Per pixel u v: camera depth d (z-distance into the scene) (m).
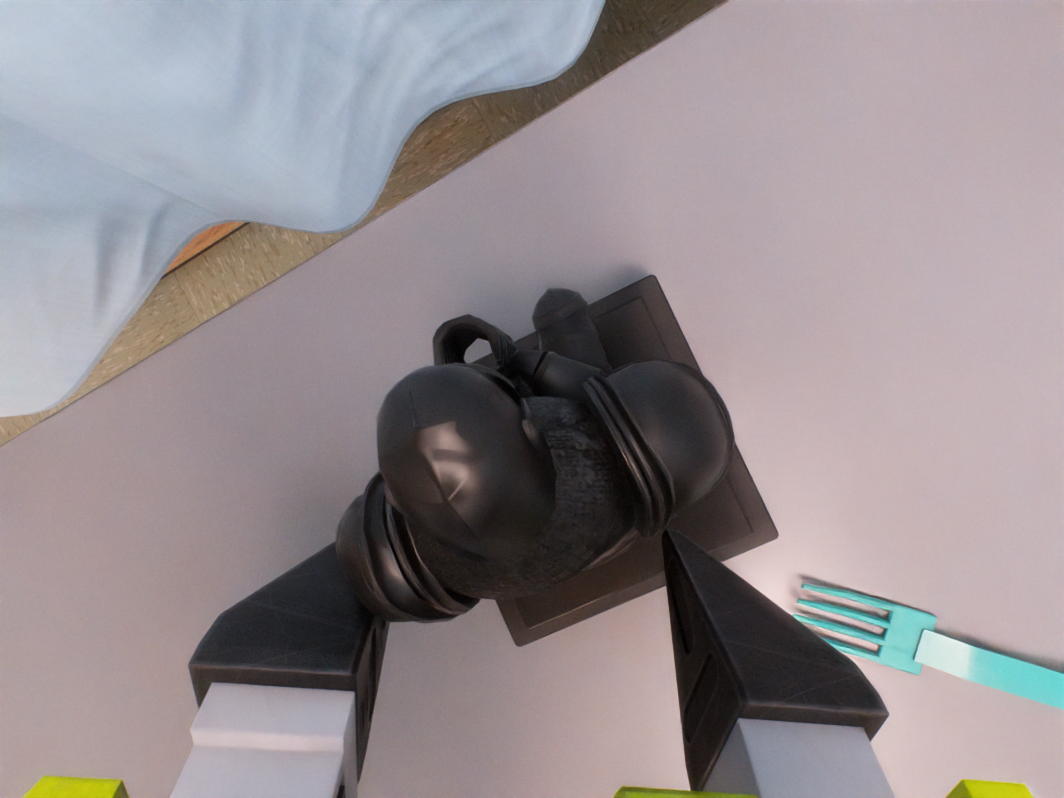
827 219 0.246
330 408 0.274
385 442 0.081
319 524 0.275
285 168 0.213
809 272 0.247
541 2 0.213
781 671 0.119
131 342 1.186
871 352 0.244
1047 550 0.237
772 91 0.248
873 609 0.246
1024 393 0.238
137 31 0.145
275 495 0.278
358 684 0.109
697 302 0.253
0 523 0.296
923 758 0.244
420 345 0.268
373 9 0.201
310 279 0.274
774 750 0.109
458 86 0.254
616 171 0.256
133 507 0.287
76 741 0.292
